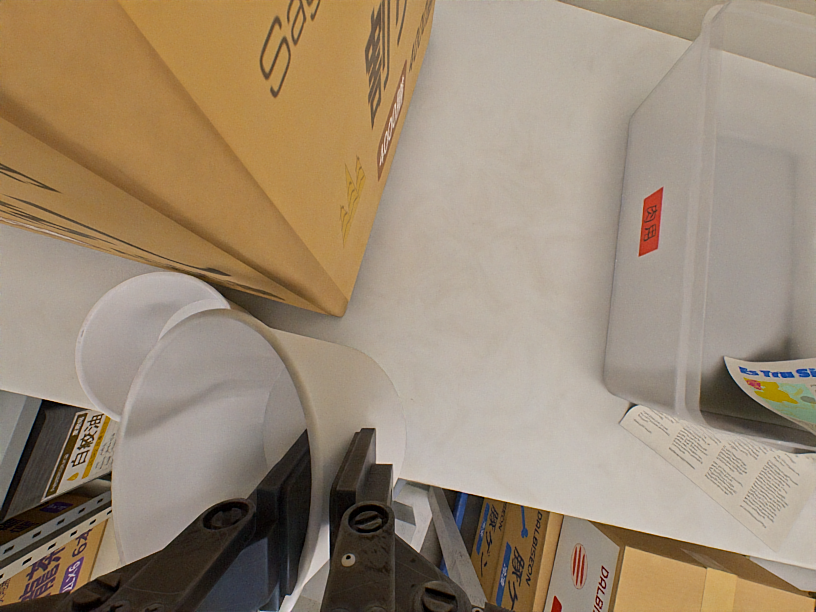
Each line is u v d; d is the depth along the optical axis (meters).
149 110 0.053
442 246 0.339
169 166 0.060
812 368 0.310
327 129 0.128
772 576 0.534
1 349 0.295
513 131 0.361
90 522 0.805
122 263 0.312
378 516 0.075
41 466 0.691
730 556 0.570
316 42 0.099
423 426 0.316
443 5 0.372
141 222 0.092
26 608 0.059
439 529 0.736
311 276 0.167
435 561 1.103
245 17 0.066
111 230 0.128
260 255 0.108
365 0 0.130
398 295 0.329
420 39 0.291
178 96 0.058
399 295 0.329
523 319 0.336
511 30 0.375
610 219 0.357
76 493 0.962
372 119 0.197
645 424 0.333
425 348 0.325
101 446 0.835
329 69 0.114
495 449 0.319
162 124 0.056
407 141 0.349
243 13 0.065
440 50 0.365
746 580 0.493
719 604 0.485
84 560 0.902
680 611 0.480
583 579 0.540
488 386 0.325
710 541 0.324
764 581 0.503
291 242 0.128
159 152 0.057
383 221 0.337
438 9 0.371
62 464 0.737
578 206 0.356
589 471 0.323
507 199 0.351
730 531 0.327
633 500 0.323
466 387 0.324
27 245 0.307
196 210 0.073
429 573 0.064
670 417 0.330
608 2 0.453
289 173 0.106
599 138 0.368
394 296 0.329
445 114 0.357
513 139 0.359
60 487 0.749
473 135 0.356
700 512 0.327
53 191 0.083
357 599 0.053
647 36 0.389
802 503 0.336
